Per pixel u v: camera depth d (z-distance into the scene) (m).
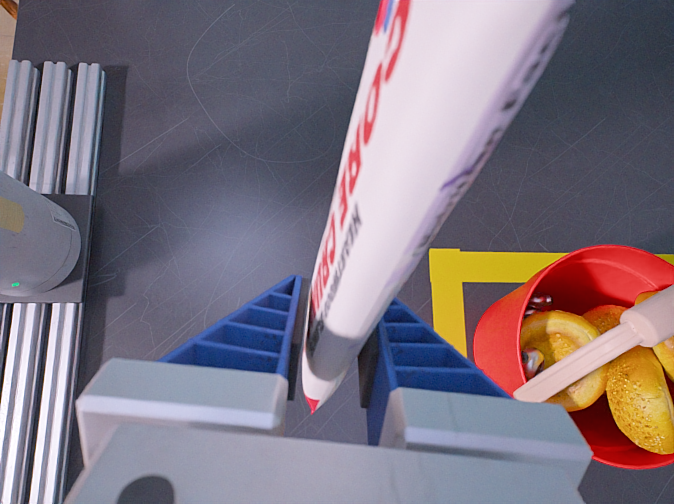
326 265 0.093
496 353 0.375
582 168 0.506
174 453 0.057
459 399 0.078
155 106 0.485
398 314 0.118
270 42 0.509
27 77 0.461
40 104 0.455
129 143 0.475
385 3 0.060
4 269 0.341
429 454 0.061
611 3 0.550
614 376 0.319
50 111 0.458
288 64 0.506
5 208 0.317
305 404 0.437
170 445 0.058
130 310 0.443
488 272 0.475
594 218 0.495
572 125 0.515
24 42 0.489
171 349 0.438
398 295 0.464
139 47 0.497
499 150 0.503
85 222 0.430
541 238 0.486
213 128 0.485
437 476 0.058
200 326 0.444
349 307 0.081
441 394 0.078
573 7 0.546
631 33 0.544
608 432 0.365
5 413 0.399
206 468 0.056
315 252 0.466
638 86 0.531
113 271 0.449
